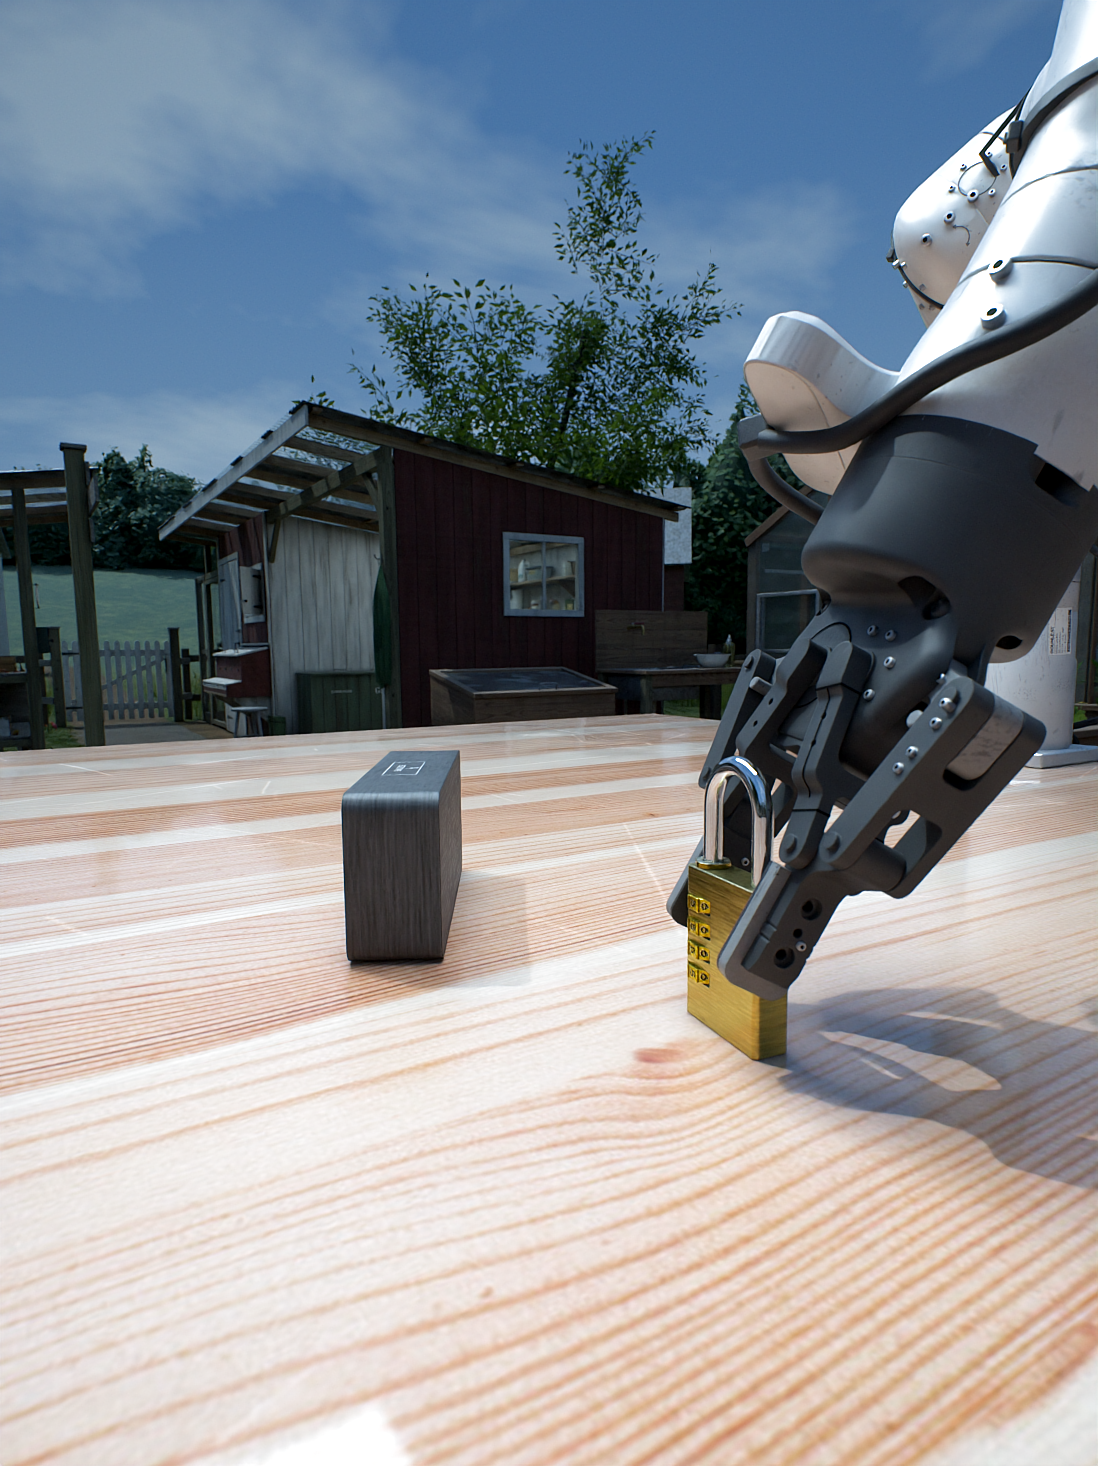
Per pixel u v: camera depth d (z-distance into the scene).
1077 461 0.234
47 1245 0.186
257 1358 0.156
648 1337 0.159
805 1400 0.146
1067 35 0.265
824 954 0.352
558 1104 0.239
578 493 6.496
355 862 0.337
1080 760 0.894
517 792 0.747
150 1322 0.164
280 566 8.506
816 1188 0.202
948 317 0.257
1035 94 0.369
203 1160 0.215
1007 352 0.231
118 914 0.414
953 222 0.519
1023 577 0.238
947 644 0.234
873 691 0.247
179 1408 0.146
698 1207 0.195
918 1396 0.147
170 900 0.436
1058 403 0.232
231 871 0.491
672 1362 0.154
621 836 0.571
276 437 5.895
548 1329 0.161
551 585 8.464
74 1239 0.188
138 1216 0.194
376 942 0.341
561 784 0.788
